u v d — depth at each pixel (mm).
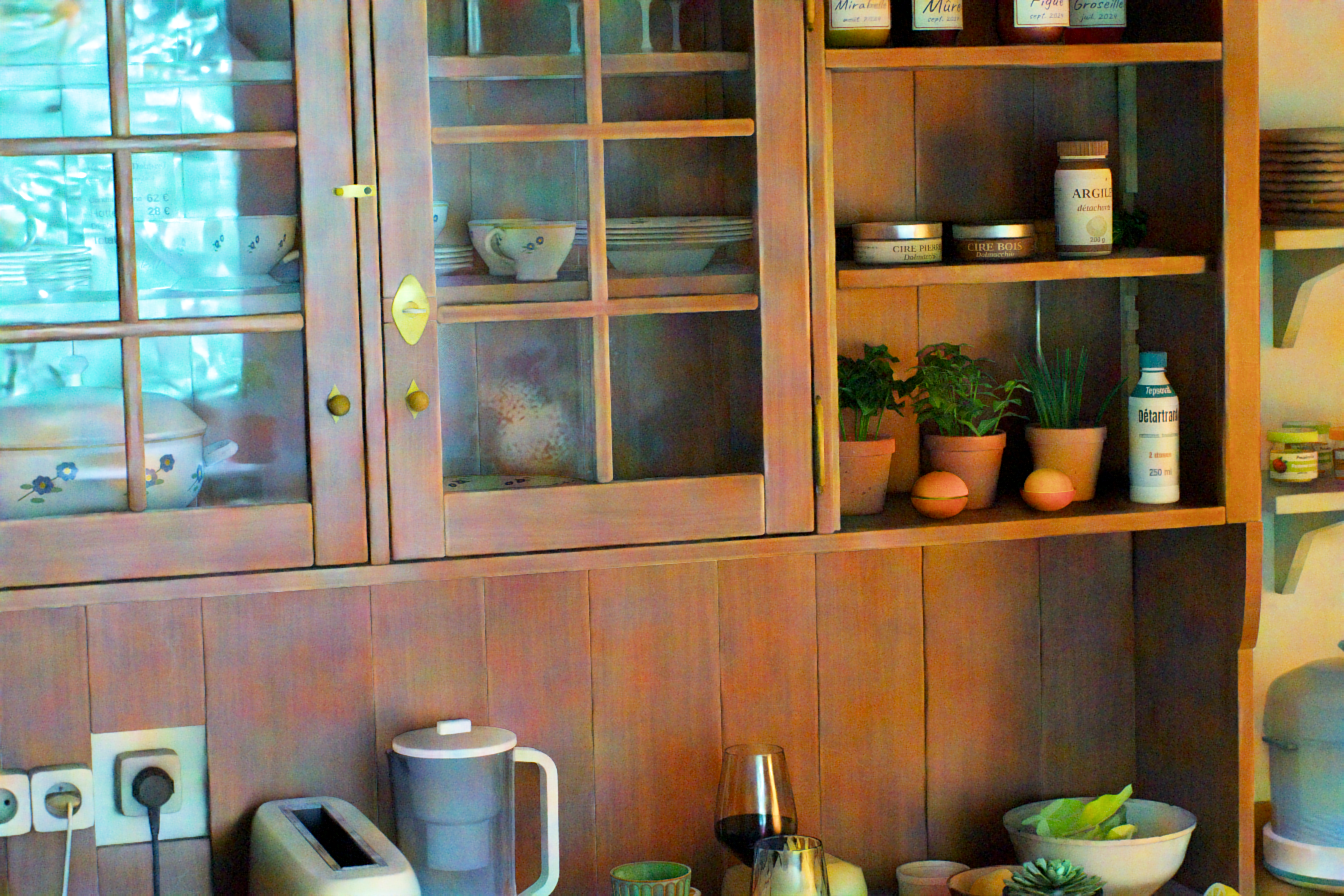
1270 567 3757
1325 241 3479
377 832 3162
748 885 3411
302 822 3293
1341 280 3749
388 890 2975
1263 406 3733
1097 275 3326
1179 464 3418
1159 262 3347
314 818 3297
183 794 3379
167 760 3333
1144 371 3403
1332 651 3794
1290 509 3498
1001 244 3340
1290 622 3772
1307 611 3778
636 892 3259
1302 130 3514
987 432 3450
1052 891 3175
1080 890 3195
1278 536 3741
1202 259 3362
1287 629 3772
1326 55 3714
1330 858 3500
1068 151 3391
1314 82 3712
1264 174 3595
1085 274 3321
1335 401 3762
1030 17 3333
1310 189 3524
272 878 3129
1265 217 3614
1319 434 3631
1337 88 3722
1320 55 3711
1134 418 3404
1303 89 3709
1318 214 3530
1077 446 3430
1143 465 3401
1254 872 3635
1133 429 3407
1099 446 3449
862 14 3261
